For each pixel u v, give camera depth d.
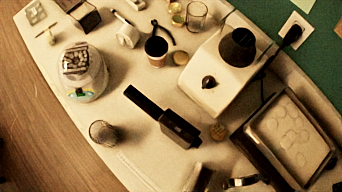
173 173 0.620
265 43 0.658
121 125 0.655
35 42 0.733
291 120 0.576
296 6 0.488
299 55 0.598
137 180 0.609
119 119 0.660
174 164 0.627
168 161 0.629
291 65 0.627
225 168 0.628
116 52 0.726
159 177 0.615
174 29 0.760
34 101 1.601
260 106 0.643
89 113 0.661
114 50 0.728
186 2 0.800
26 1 1.928
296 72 0.627
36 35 0.735
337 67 0.498
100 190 1.432
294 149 0.552
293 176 0.508
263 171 0.582
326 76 0.554
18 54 1.727
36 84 1.645
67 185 1.425
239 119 0.673
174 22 0.749
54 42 0.718
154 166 0.624
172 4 0.775
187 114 0.673
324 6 0.416
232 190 0.609
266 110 0.582
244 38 0.526
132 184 0.605
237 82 0.551
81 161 1.486
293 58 0.628
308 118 0.579
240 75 0.552
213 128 0.646
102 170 1.476
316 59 0.550
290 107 0.584
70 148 1.509
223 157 0.638
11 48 1.745
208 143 0.649
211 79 0.566
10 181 1.387
